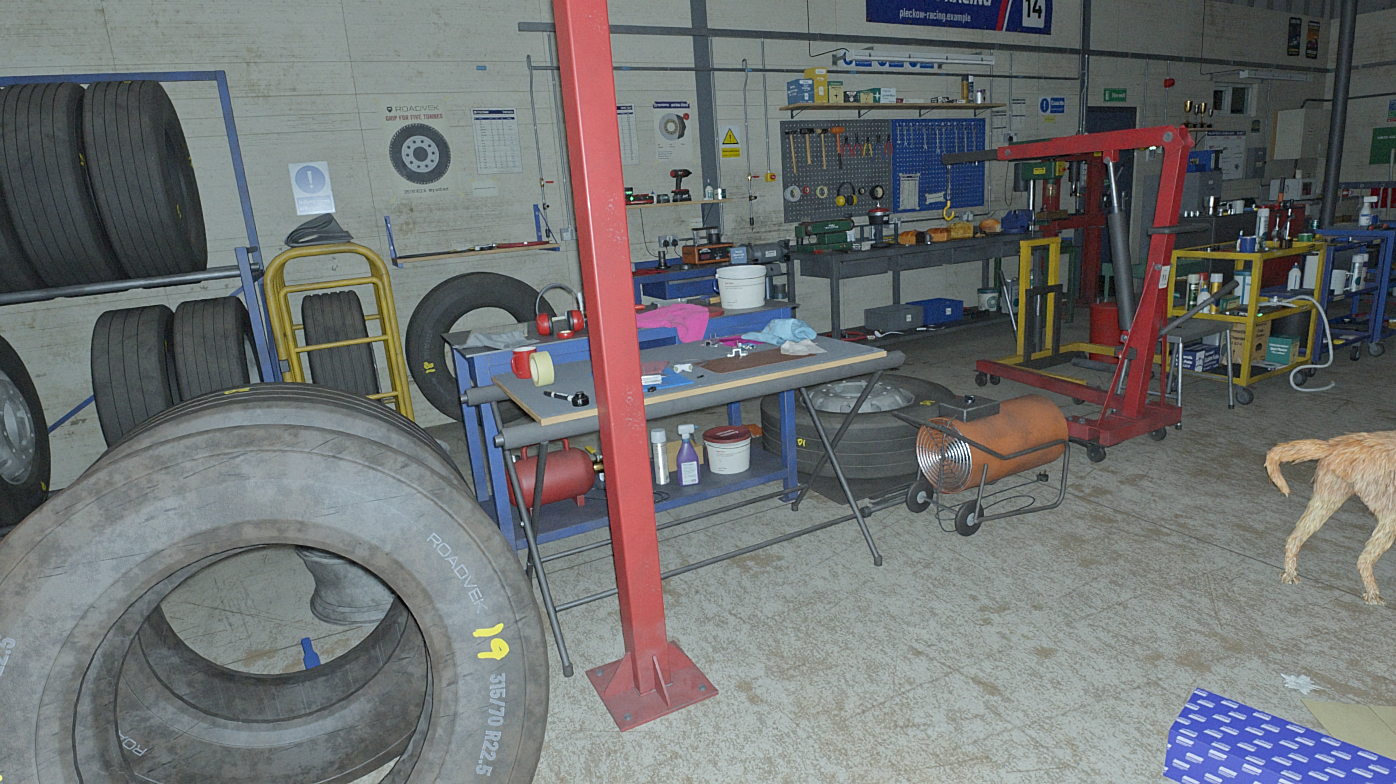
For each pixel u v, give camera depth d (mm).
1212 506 2928
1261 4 8505
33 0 3578
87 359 3997
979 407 2845
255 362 4184
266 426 1315
